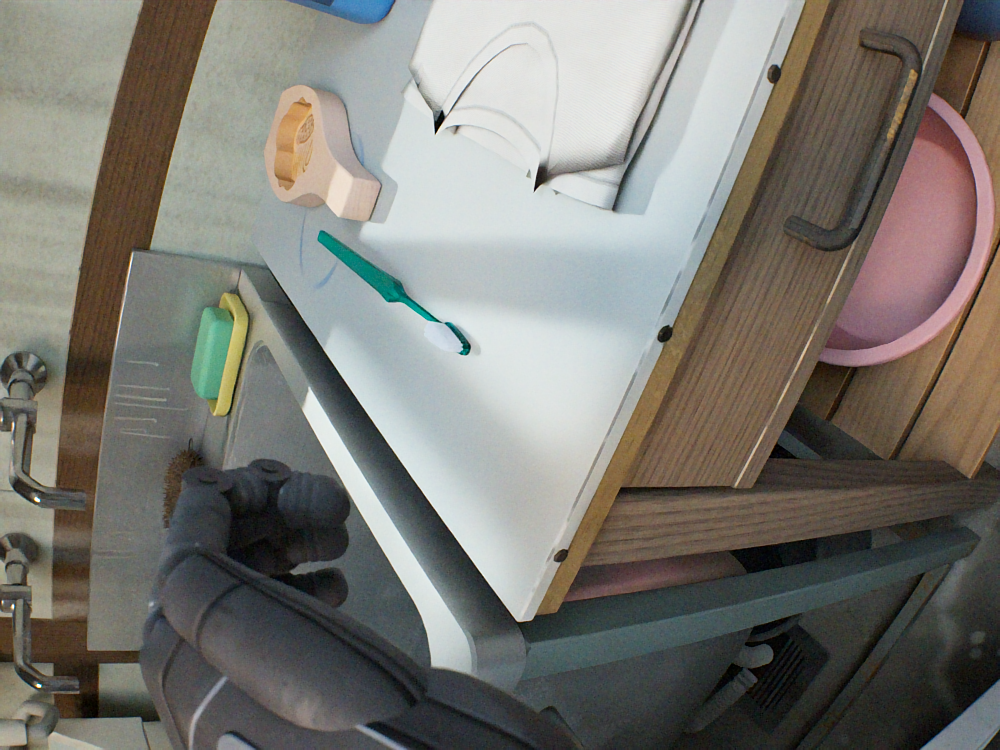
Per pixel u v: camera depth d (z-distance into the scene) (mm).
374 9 508
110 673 910
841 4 284
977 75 714
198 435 801
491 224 380
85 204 638
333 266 544
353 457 480
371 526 449
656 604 445
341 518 187
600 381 304
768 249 334
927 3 312
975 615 808
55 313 670
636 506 372
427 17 432
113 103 607
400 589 926
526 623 385
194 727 116
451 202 414
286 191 579
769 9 245
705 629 469
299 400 566
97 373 721
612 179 293
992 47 686
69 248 649
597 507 322
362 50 552
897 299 789
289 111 609
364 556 870
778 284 350
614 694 485
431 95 424
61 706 889
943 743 475
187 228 704
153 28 591
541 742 99
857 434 822
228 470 163
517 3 364
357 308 501
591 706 476
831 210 345
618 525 372
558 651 386
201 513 141
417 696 105
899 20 307
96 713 928
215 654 113
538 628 385
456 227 407
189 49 618
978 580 814
